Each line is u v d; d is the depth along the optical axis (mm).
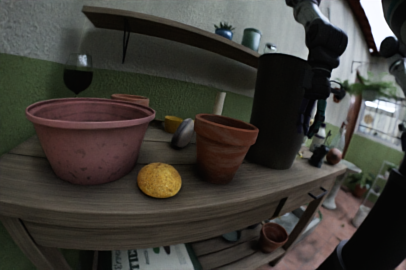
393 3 83
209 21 604
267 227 785
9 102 144
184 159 346
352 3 997
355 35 1266
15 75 147
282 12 737
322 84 192
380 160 1679
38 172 147
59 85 345
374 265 102
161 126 575
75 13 301
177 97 672
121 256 452
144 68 568
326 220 1290
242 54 588
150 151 344
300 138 372
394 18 100
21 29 121
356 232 170
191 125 393
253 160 422
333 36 165
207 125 231
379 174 1662
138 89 587
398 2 73
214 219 279
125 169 220
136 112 312
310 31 185
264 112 367
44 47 219
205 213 213
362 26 1282
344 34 161
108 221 149
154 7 486
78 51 419
